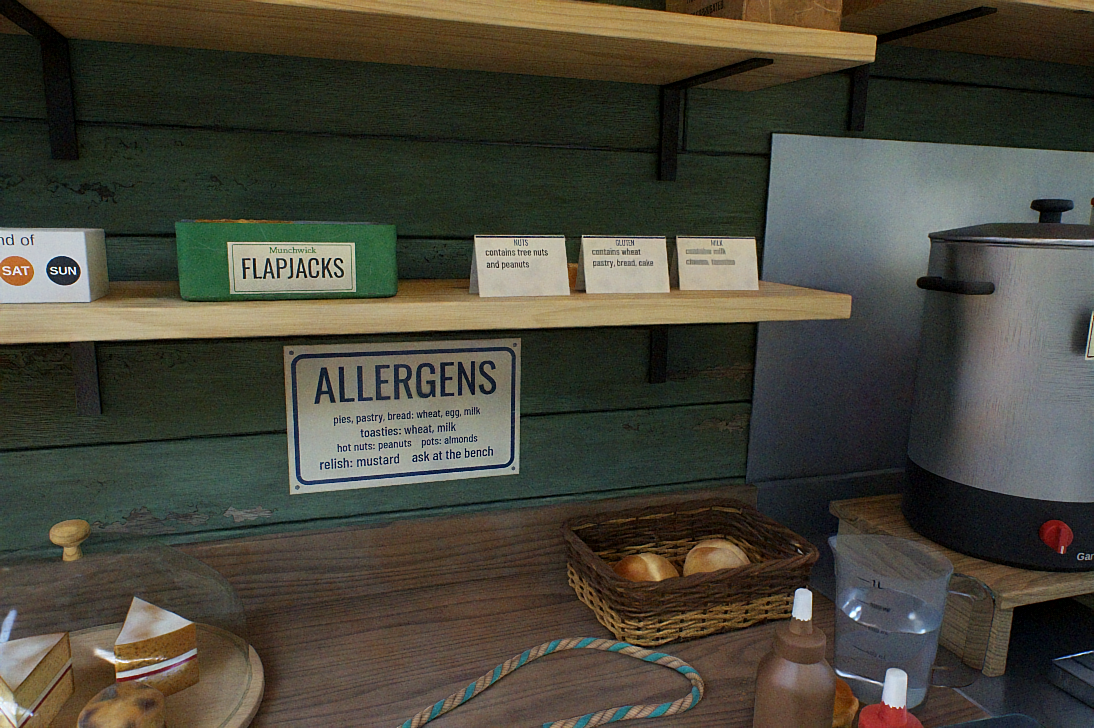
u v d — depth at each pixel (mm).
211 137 883
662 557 989
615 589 878
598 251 862
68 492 906
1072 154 1281
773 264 1138
